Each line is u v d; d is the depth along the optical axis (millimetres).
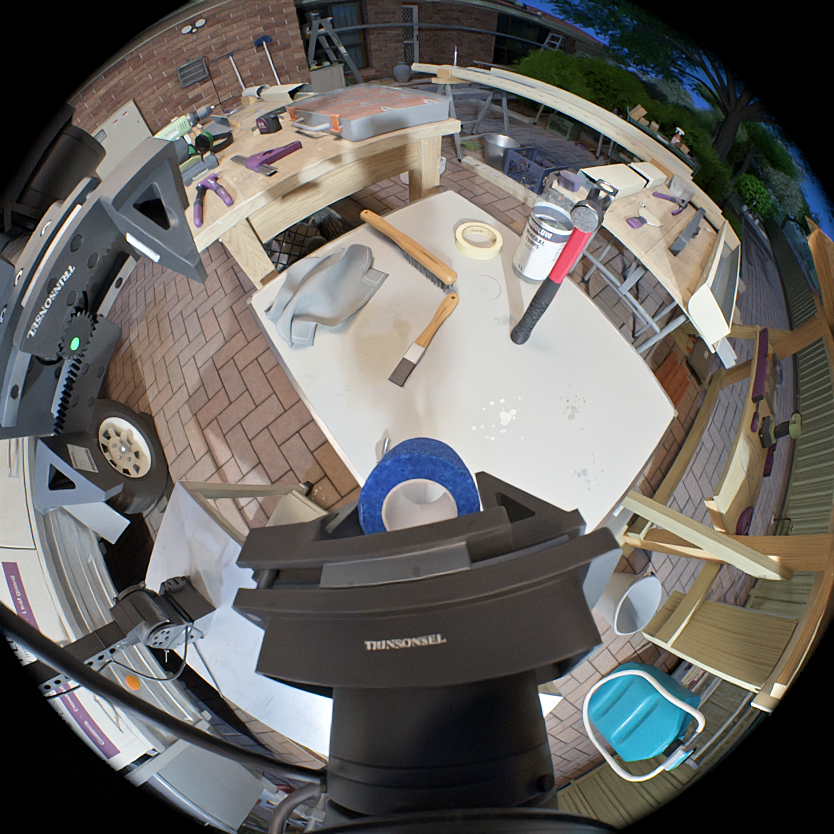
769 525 858
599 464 425
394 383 466
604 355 474
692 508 1008
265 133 484
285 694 299
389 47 1902
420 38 1993
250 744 646
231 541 377
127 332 1376
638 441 431
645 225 462
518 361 472
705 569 465
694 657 258
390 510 118
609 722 501
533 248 425
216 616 339
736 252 442
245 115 638
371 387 465
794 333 389
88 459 59
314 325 473
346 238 554
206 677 292
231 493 562
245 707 278
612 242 989
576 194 475
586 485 417
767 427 440
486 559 70
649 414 443
